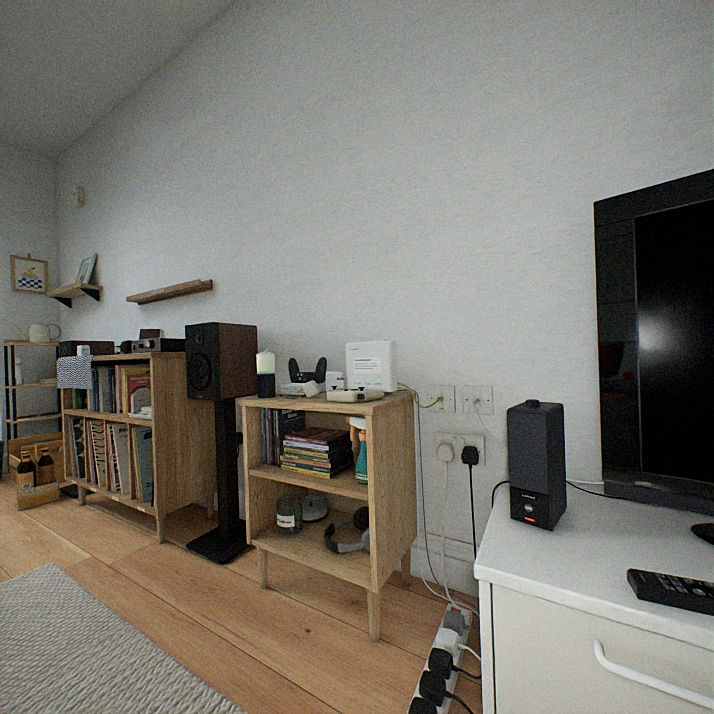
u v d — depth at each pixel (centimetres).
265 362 103.4
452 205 101.1
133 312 200.4
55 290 230.2
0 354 229.0
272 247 140.1
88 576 113.7
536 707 49.0
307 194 129.9
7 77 180.2
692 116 73.6
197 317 167.8
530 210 90.3
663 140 76.1
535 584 47.9
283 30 134.6
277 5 136.1
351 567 87.8
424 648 81.5
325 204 125.5
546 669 48.2
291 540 101.8
